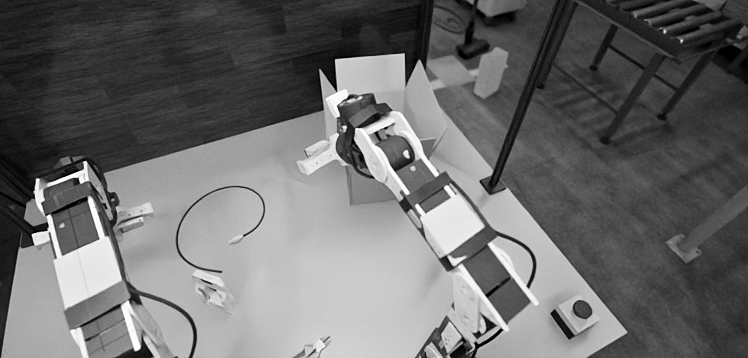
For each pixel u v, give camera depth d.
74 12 0.869
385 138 0.615
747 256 1.838
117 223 0.731
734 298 1.700
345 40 1.227
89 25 0.899
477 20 3.273
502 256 0.497
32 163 1.073
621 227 1.934
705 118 2.495
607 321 0.915
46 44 0.889
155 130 1.164
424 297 0.948
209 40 1.043
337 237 1.055
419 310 0.927
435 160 1.245
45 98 0.969
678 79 2.771
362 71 1.164
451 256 0.484
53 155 1.082
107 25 0.915
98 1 0.874
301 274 0.983
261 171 1.204
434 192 0.525
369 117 0.559
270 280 0.971
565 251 1.841
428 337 0.886
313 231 1.066
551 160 2.226
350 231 1.068
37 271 0.976
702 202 2.046
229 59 1.106
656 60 1.884
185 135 1.221
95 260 0.527
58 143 1.064
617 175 2.160
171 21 0.969
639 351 1.549
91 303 0.493
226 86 1.162
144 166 1.210
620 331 0.901
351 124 0.560
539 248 1.041
